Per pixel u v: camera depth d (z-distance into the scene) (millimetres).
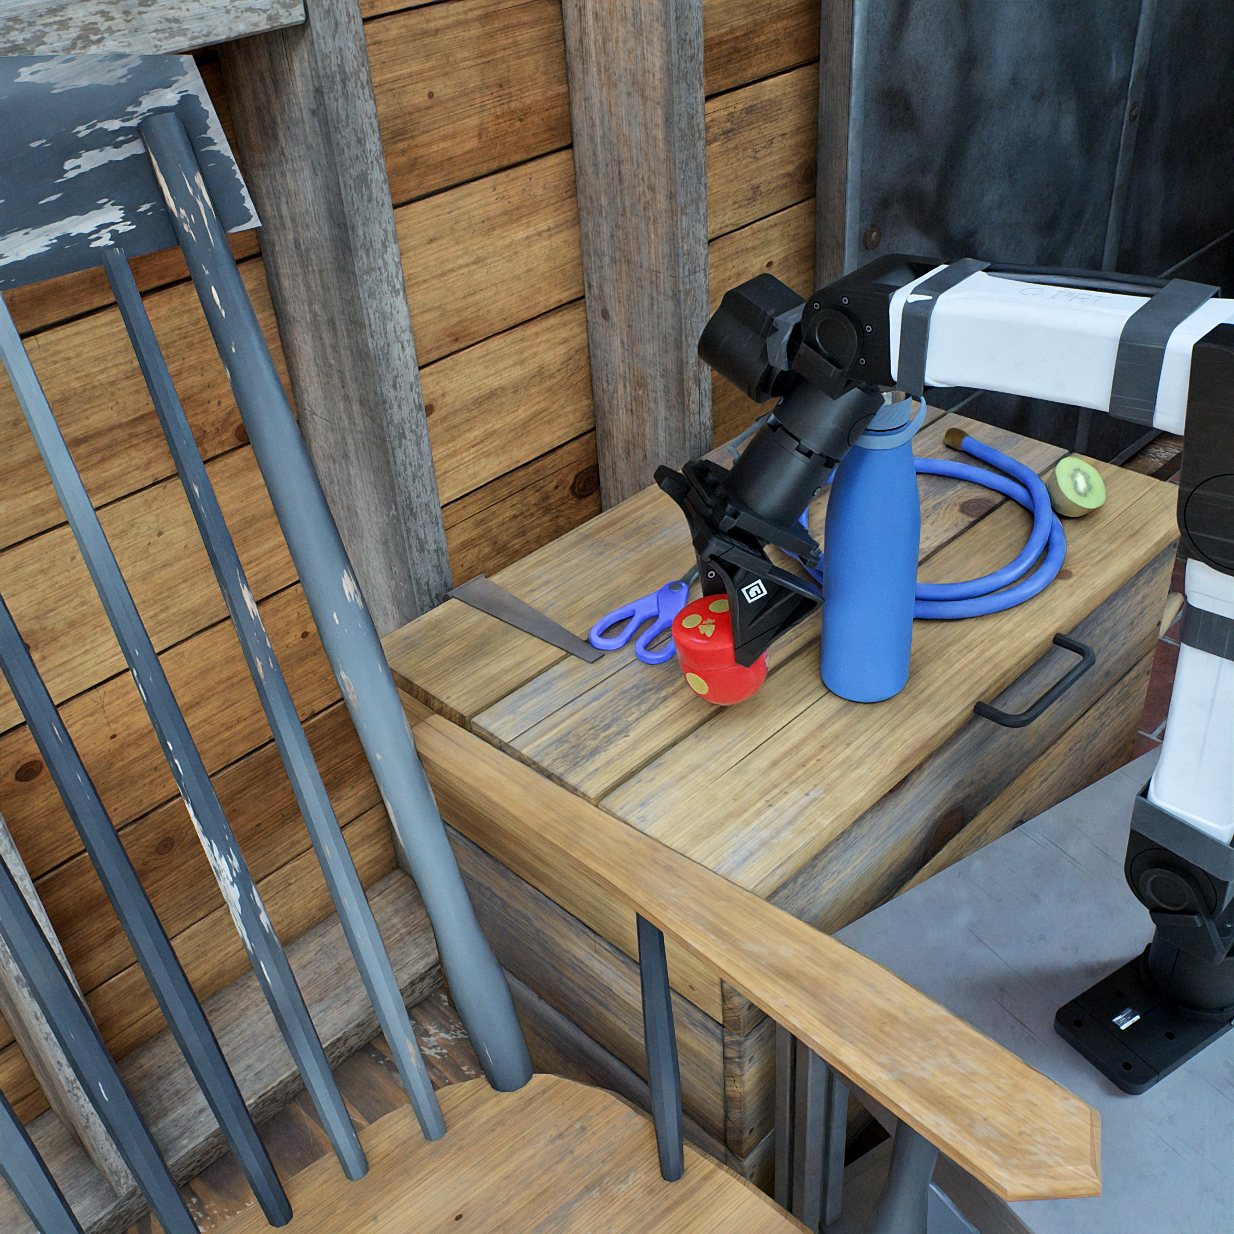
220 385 1182
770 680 1081
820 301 797
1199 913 807
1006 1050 602
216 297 809
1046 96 1657
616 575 1222
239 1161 846
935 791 1097
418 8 1187
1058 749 1276
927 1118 577
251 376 819
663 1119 807
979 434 1397
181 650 1260
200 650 1276
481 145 1288
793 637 1127
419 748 883
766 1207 800
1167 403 678
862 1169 1138
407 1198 856
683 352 1389
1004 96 1589
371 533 1250
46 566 1128
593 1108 894
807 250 1722
